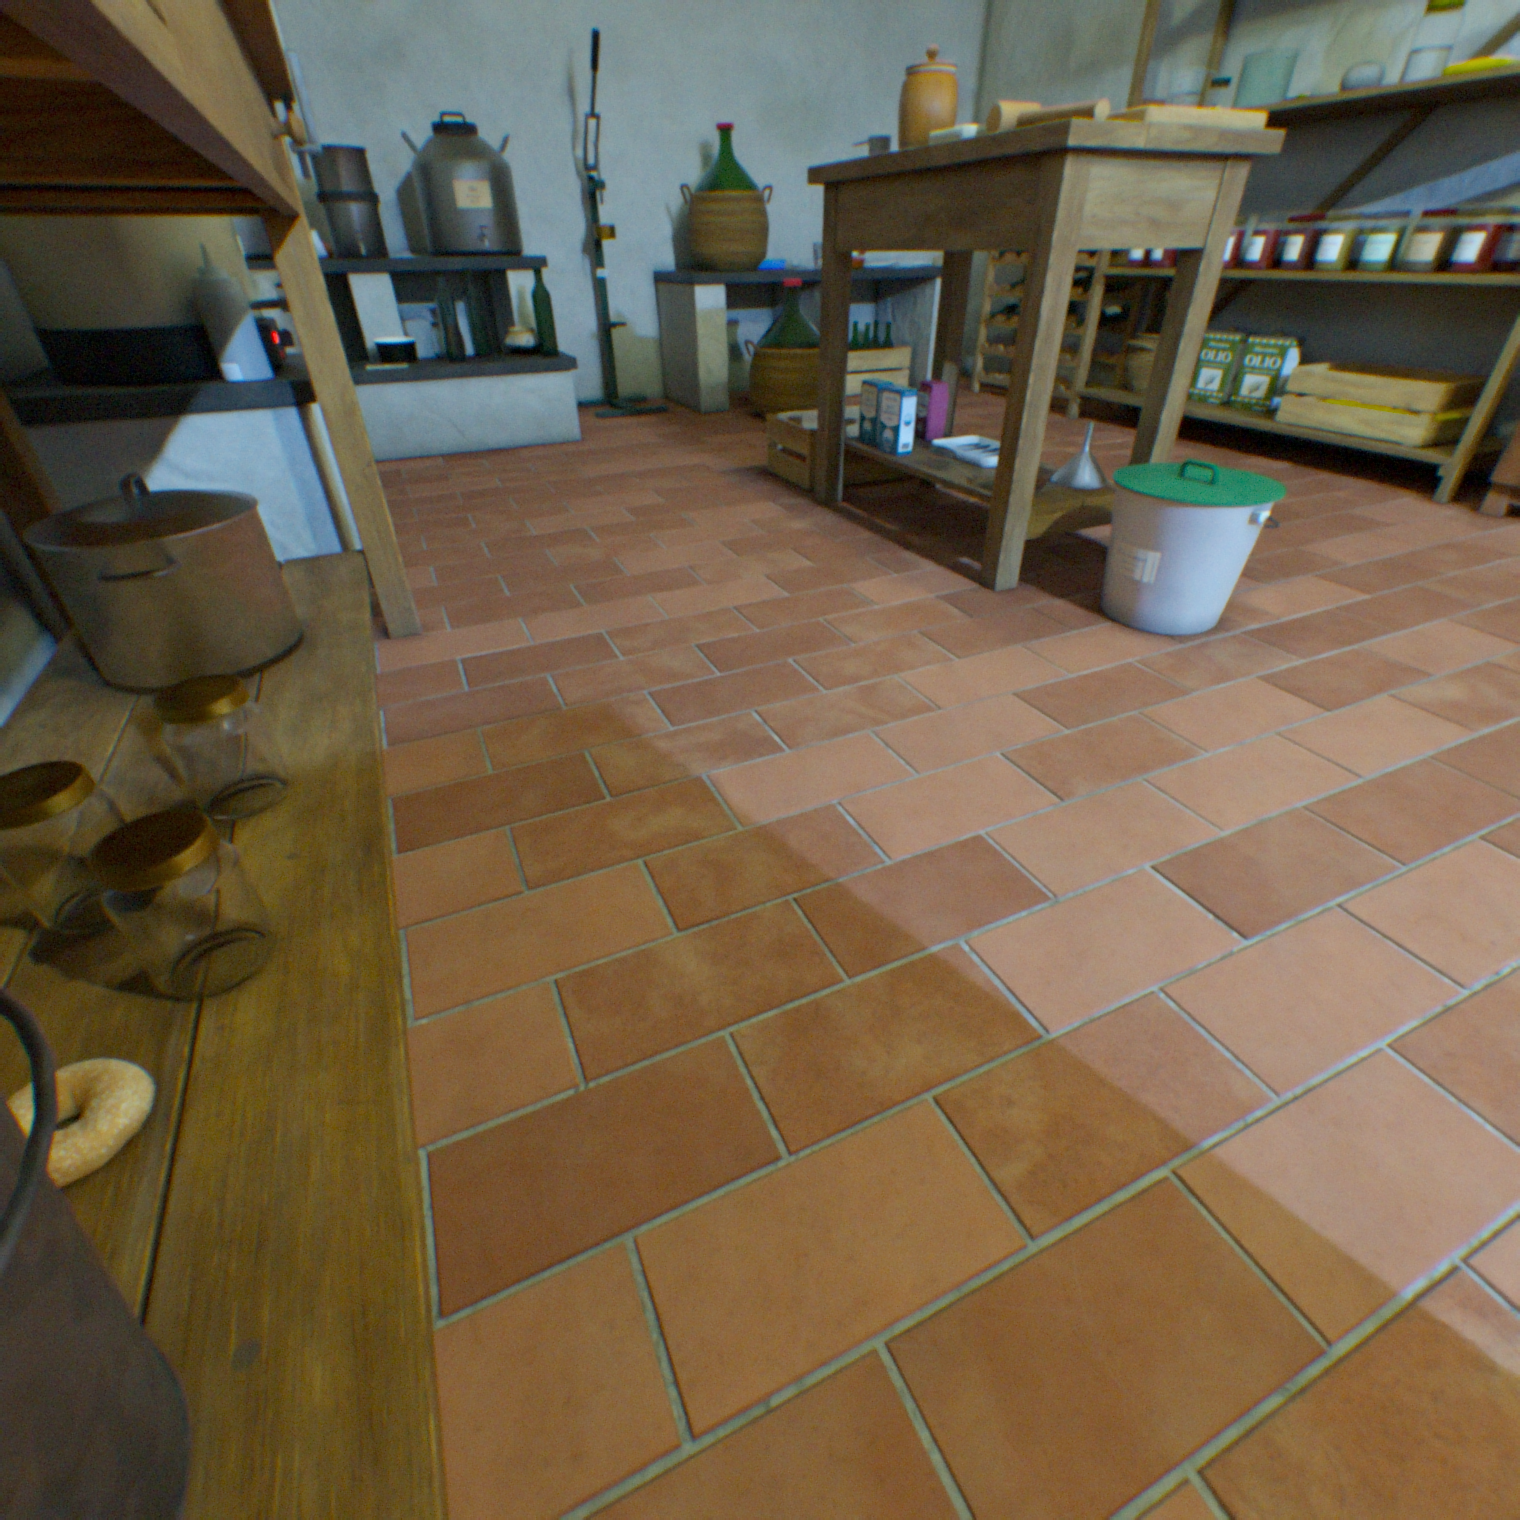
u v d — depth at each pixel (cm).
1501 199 221.7
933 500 228.9
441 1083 70.3
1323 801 104.0
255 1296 41.0
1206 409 281.3
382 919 64.2
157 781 81.4
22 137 66.1
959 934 84.8
